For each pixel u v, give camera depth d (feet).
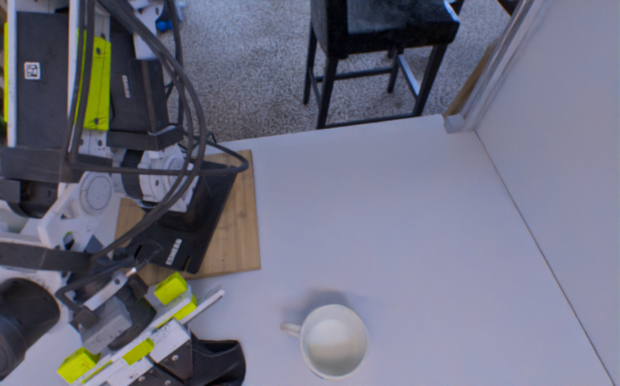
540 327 1.631
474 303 1.698
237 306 1.723
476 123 2.217
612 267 1.430
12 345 0.831
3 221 0.988
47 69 0.945
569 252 1.643
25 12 0.936
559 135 1.607
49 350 1.638
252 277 1.800
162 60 0.916
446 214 1.964
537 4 1.534
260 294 1.752
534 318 1.653
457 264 1.806
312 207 2.013
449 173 2.113
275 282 1.782
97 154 1.049
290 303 1.723
